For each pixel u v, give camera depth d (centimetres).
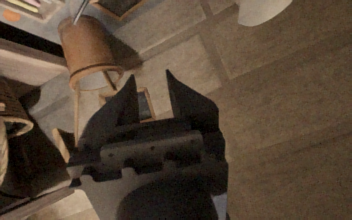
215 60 50.8
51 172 64.9
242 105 48.5
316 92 44.0
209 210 9.5
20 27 42.7
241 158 48.3
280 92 46.1
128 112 13.3
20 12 36.8
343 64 42.7
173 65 53.8
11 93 51.5
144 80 56.2
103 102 35.8
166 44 54.8
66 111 63.7
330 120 43.1
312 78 44.3
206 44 51.6
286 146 45.6
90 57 43.1
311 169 43.8
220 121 50.0
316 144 43.8
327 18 43.9
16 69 51.1
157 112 54.9
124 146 9.2
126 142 9.4
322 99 43.7
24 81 57.9
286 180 45.2
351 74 42.2
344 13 43.0
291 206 44.8
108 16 49.9
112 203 10.3
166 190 9.4
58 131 38.1
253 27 48.2
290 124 45.3
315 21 44.5
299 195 44.4
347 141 42.0
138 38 57.1
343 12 43.0
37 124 67.1
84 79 51.0
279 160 45.6
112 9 47.0
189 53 52.5
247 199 47.5
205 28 51.8
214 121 11.4
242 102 48.5
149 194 9.3
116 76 51.5
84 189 9.5
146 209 8.7
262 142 46.9
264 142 46.8
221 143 9.9
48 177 65.1
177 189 9.5
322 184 43.2
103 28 53.6
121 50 58.6
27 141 68.7
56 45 66.2
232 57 49.5
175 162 9.8
